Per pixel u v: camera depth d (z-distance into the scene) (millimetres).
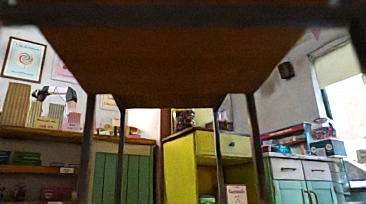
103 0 406
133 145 1828
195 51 552
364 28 324
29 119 1686
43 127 1579
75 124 1684
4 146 1560
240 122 5484
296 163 1933
